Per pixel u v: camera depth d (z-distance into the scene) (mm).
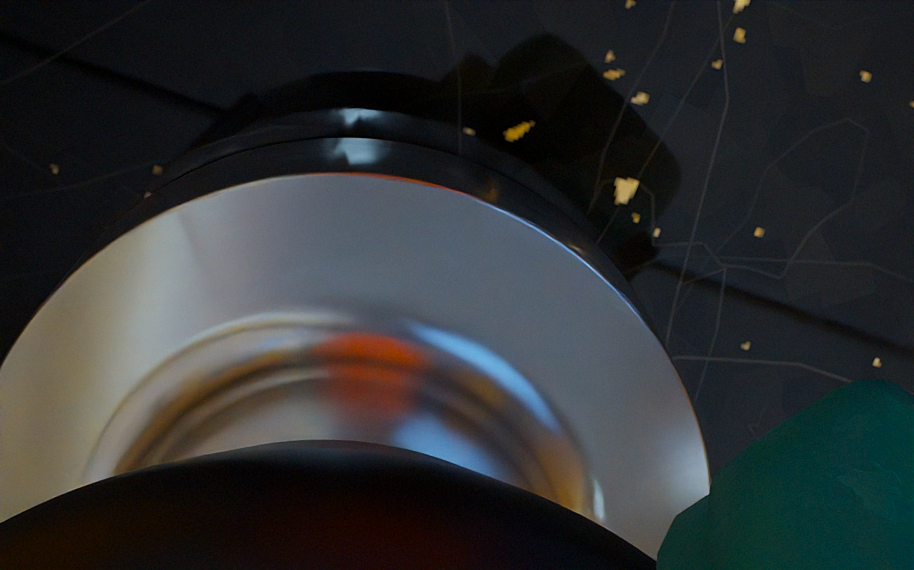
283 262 124
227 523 66
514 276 126
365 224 124
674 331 147
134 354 124
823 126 143
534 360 127
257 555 65
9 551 68
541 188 143
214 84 138
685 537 67
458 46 139
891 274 147
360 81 139
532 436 126
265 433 110
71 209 140
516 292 126
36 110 138
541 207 136
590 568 69
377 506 68
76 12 136
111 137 139
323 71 139
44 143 139
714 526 64
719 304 147
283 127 140
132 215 132
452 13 138
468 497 70
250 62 138
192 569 64
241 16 137
